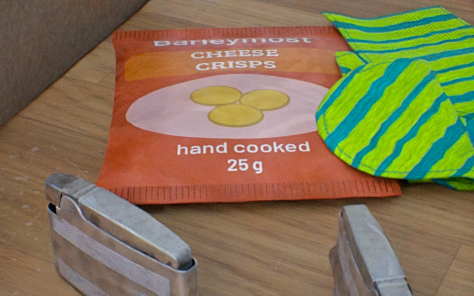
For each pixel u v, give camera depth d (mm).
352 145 407
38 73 463
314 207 394
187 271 305
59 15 469
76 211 326
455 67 482
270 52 475
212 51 477
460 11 547
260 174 398
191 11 546
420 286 353
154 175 397
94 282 337
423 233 379
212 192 390
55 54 473
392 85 433
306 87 446
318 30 510
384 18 533
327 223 385
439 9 544
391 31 519
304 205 395
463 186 401
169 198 387
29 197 399
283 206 394
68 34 481
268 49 479
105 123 447
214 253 370
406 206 394
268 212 391
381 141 408
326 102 429
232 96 435
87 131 442
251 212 391
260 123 420
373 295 289
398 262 297
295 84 448
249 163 401
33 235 378
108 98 466
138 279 318
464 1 559
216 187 393
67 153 427
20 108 454
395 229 381
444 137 409
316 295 350
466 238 376
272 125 419
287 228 382
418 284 354
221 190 391
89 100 465
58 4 466
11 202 397
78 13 485
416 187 405
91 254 330
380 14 543
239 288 353
